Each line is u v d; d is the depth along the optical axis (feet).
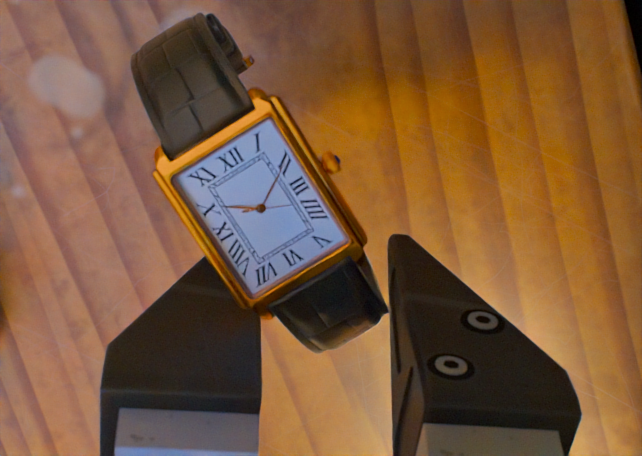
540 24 1.024
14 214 1.105
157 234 1.103
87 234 1.107
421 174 1.070
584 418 1.132
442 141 1.060
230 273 0.748
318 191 0.739
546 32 1.026
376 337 1.120
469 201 1.075
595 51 1.028
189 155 0.736
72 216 1.102
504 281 1.096
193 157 0.735
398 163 1.068
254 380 0.692
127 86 1.062
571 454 1.145
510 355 0.741
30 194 1.098
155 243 1.105
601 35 1.024
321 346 0.796
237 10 1.036
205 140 0.737
